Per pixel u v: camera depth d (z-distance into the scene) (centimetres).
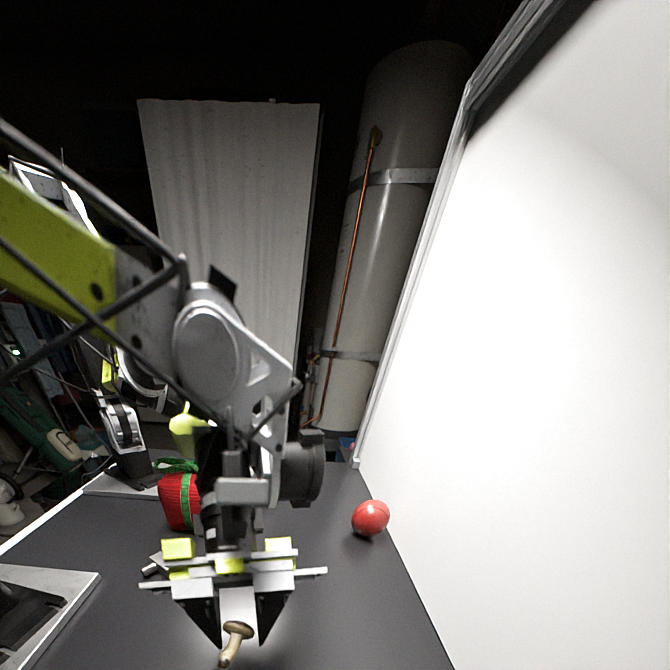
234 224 140.5
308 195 131.7
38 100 236.3
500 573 29.5
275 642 37.1
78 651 35.0
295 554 22.8
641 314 19.6
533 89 31.5
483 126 40.1
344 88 219.8
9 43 214.9
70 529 55.5
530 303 29.1
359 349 166.1
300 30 195.4
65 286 12.7
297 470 22.8
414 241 136.4
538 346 27.6
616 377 20.8
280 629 38.8
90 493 66.4
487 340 34.9
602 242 22.7
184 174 129.9
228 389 16.4
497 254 34.7
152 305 13.8
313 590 44.9
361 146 120.7
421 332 53.2
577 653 21.5
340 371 176.9
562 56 28.1
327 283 304.6
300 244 143.6
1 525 182.0
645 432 18.8
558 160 27.4
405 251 137.1
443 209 49.1
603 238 22.6
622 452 19.9
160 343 15.0
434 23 95.1
